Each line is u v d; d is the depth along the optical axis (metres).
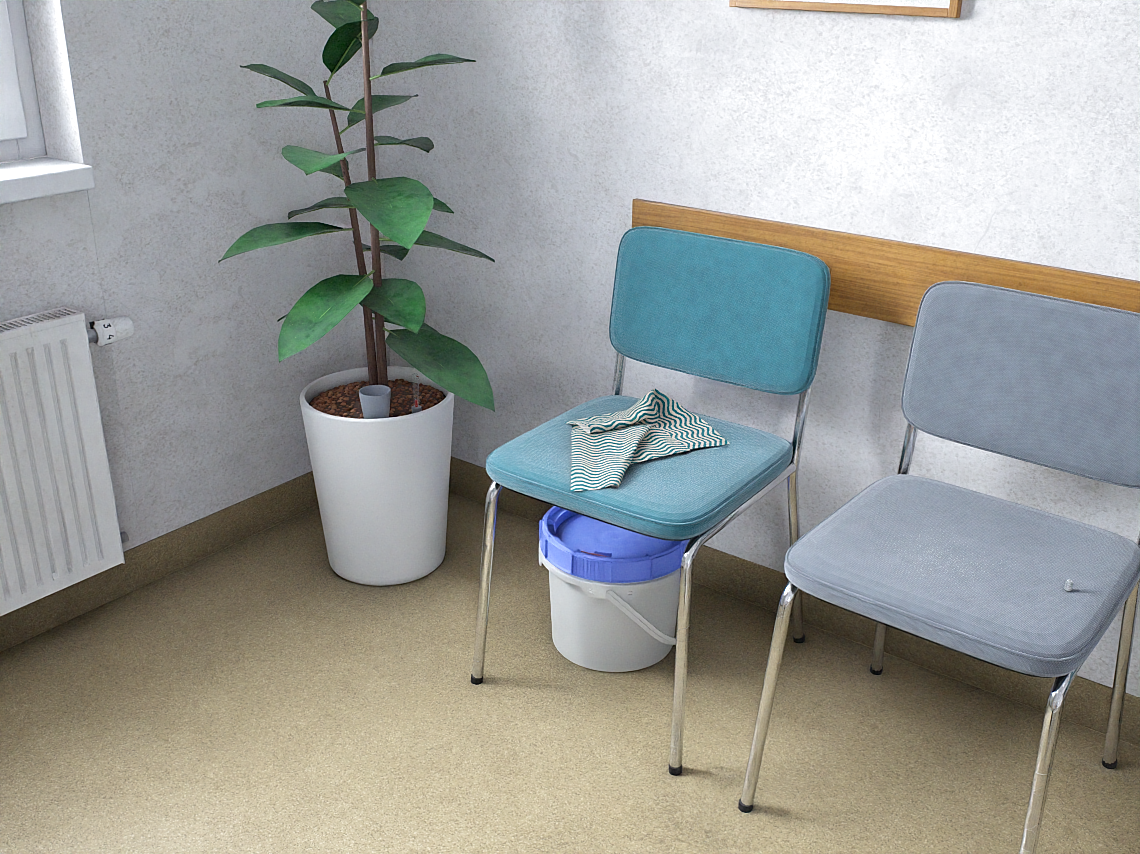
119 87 2.199
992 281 1.943
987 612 1.563
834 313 2.164
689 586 1.865
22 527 2.160
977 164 1.913
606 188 2.398
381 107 2.366
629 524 1.859
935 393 1.923
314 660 2.279
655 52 2.225
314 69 2.564
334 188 2.699
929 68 1.912
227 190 2.459
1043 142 1.838
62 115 2.172
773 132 2.125
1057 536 1.774
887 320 2.085
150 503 2.500
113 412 2.369
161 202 2.337
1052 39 1.781
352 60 2.645
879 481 1.959
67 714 2.105
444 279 2.777
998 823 1.868
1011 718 2.128
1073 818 1.879
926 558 1.714
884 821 1.871
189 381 2.504
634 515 1.846
